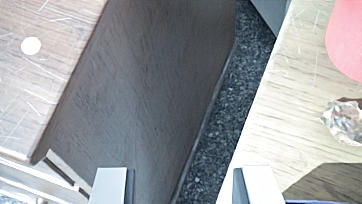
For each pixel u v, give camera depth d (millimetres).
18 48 401
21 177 737
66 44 400
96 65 484
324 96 469
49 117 384
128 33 535
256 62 1296
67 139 477
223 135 1245
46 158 508
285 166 453
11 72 396
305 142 458
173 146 935
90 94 493
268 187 126
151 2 571
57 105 389
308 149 456
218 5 904
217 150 1235
